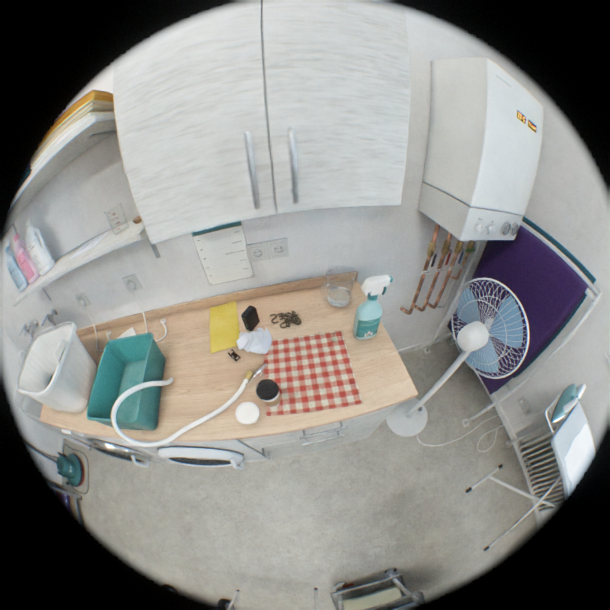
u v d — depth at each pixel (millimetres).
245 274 927
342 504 993
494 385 989
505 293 875
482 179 493
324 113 338
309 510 972
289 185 446
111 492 788
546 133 419
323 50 223
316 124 354
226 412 627
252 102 293
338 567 649
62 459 650
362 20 152
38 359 498
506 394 898
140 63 126
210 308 960
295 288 1018
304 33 183
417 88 470
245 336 782
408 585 437
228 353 772
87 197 462
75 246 557
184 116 271
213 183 398
